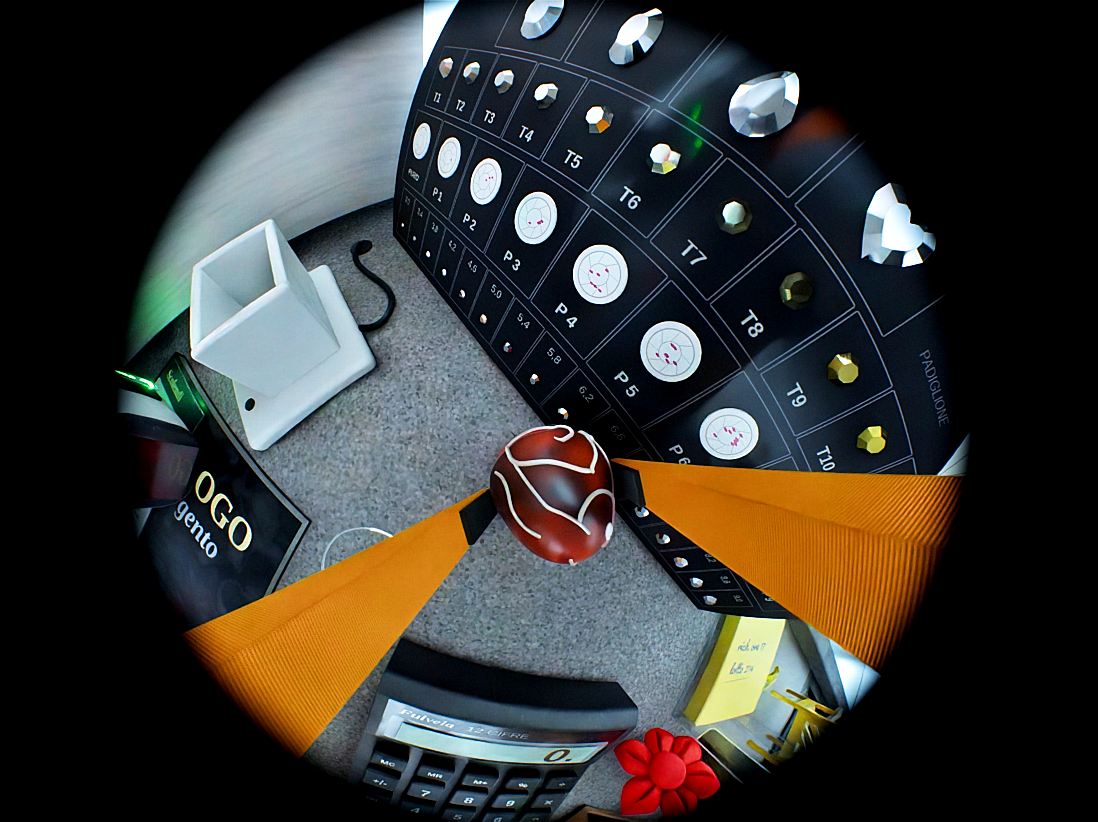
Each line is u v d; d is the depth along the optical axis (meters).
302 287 0.067
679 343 0.063
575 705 0.061
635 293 0.065
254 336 0.051
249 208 0.057
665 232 0.051
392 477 0.094
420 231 0.109
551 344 0.093
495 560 0.095
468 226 0.089
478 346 0.123
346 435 0.092
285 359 0.069
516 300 0.093
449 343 0.119
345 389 0.097
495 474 0.078
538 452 0.073
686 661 0.097
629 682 0.087
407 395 0.106
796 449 0.051
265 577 0.055
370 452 0.094
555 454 0.072
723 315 0.052
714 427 0.066
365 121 0.065
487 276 0.097
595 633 0.094
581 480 0.067
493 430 0.112
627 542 0.113
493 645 0.081
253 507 0.062
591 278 0.070
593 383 0.090
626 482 0.069
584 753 0.051
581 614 0.096
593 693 0.070
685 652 0.099
